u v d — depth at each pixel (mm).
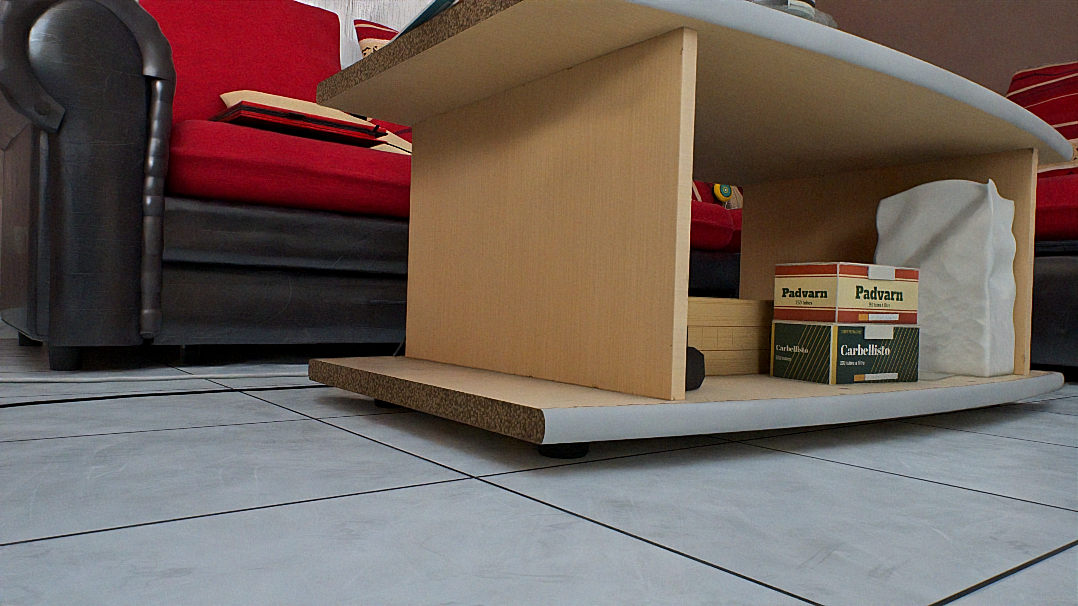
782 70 767
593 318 738
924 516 517
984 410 1112
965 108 890
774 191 1423
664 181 667
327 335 1491
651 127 681
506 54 743
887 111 911
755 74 782
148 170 1249
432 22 728
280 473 578
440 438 743
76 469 573
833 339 843
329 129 1489
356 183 1467
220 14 1841
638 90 696
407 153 1785
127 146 1225
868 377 872
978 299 1032
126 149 1224
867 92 835
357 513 478
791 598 361
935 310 1071
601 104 736
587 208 749
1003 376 1052
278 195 1393
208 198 1348
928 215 1078
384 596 347
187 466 593
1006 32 2698
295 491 527
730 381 847
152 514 464
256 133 1368
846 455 725
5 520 445
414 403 741
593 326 738
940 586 385
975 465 700
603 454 689
